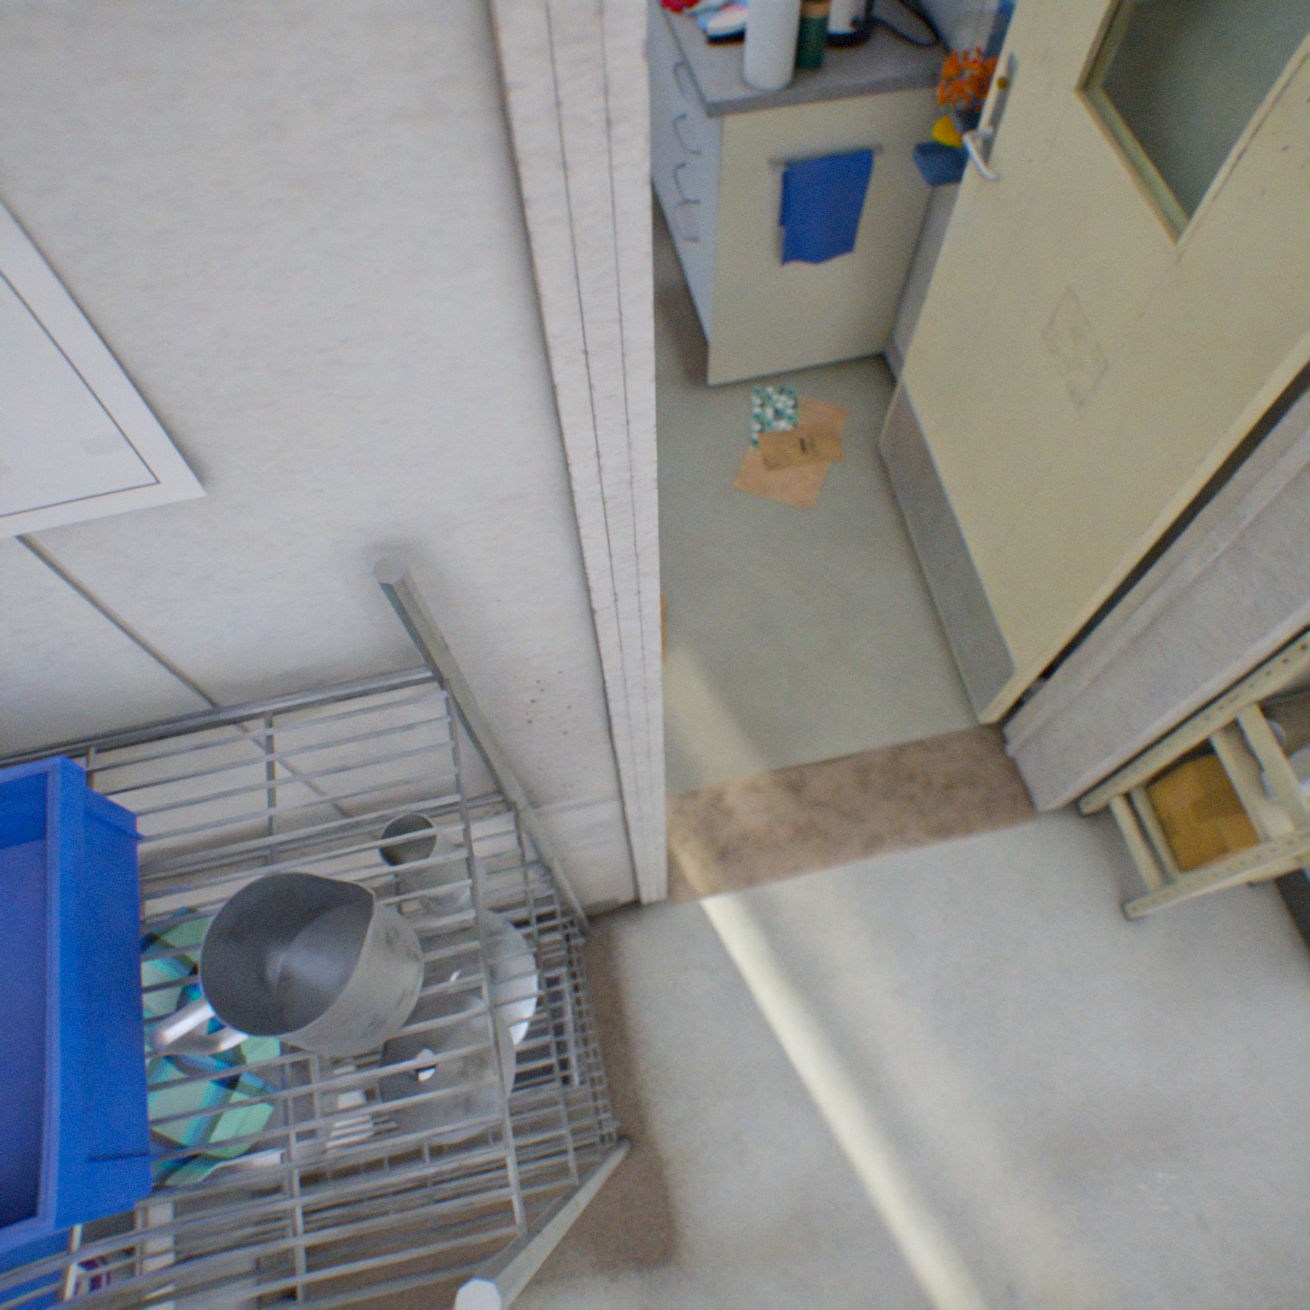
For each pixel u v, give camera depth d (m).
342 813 1.170
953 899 2.128
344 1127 1.313
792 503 2.626
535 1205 0.940
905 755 2.279
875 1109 1.938
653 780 1.305
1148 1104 1.931
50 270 0.419
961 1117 1.929
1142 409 1.456
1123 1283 1.789
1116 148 1.409
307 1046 0.595
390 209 0.439
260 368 0.506
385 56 0.374
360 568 0.696
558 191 0.438
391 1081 0.968
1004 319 1.849
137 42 0.348
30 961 0.683
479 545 0.704
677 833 2.198
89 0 0.335
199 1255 1.291
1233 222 1.183
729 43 2.104
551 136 0.412
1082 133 1.472
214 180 0.404
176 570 0.648
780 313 2.626
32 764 0.631
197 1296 1.621
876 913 2.116
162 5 0.339
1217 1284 1.789
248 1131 0.967
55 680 0.736
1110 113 1.449
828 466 2.682
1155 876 1.985
